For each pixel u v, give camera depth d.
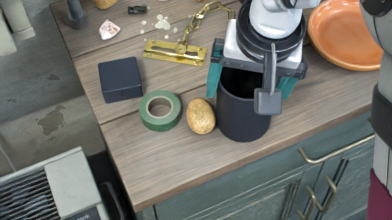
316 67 0.792
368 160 1.042
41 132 1.190
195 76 0.785
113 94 0.740
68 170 1.018
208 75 0.596
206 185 0.767
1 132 1.127
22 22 0.595
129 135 0.724
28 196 1.039
